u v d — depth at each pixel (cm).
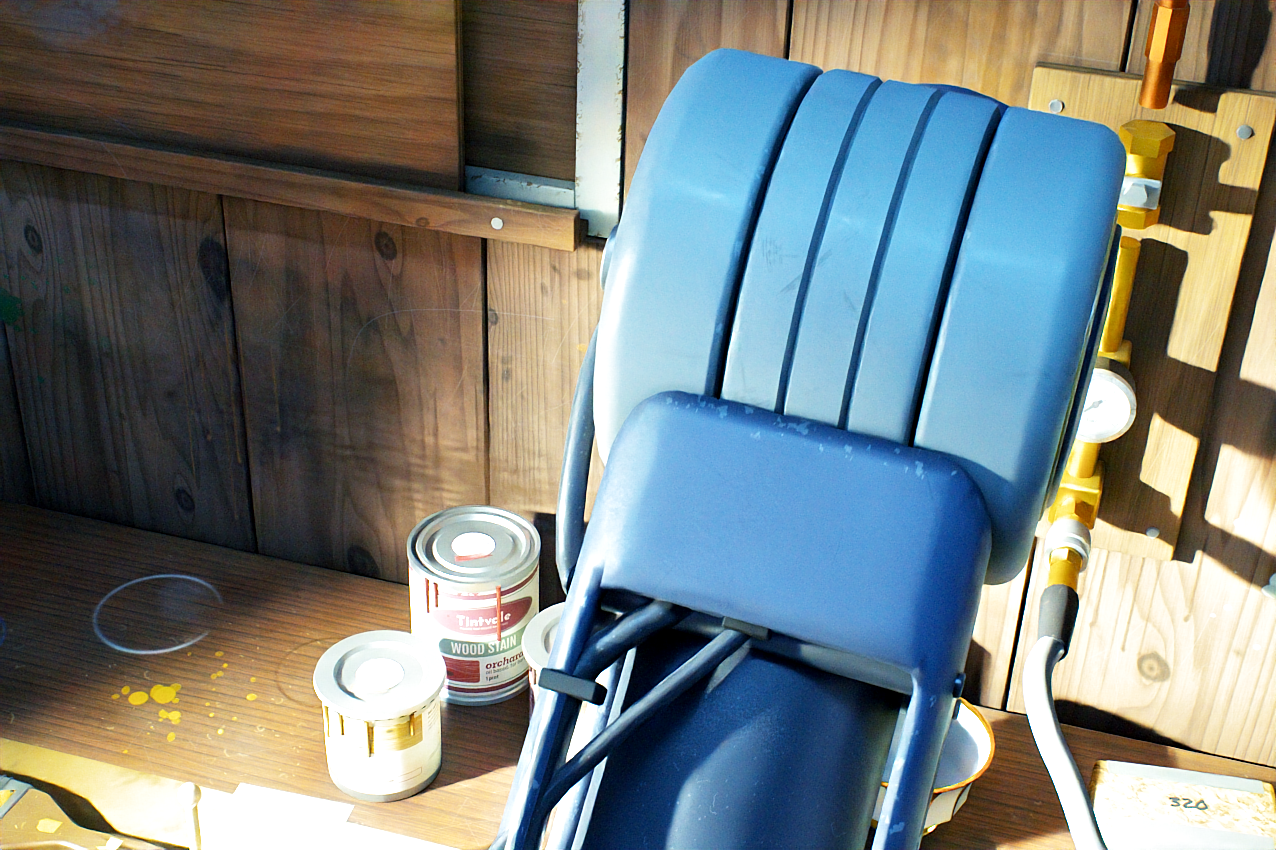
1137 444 106.8
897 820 32.7
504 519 118.8
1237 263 99.4
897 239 33.6
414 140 109.6
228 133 113.1
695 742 34.2
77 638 122.5
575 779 33.9
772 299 33.9
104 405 130.0
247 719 116.2
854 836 35.1
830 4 99.6
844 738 34.6
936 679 33.1
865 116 35.1
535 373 117.9
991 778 114.1
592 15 103.9
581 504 37.8
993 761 115.4
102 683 118.7
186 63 111.3
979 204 33.6
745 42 102.1
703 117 35.1
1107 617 115.1
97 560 130.0
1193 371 103.4
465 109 110.7
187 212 119.2
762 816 33.8
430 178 110.6
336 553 131.1
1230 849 106.2
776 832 33.9
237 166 112.6
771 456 34.1
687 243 34.2
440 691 108.4
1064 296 32.9
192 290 122.4
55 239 123.5
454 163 109.6
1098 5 95.5
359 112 109.7
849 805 34.8
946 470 33.6
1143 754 116.5
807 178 34.2
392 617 125.7
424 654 110.7
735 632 33.9
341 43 107.6
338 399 123.7
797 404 34.3
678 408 34.6
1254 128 95.3
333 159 111.9
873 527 33.5
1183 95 95.5
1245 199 97.4
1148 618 114.3
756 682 34.2
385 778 109.2
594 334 38.8
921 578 33.2
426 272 116.3
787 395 34.3
